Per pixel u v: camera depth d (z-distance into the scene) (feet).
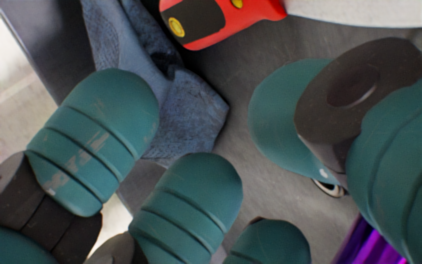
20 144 1.755
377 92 0.323
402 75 0.317
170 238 0.431
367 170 0.295
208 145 1.338
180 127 1.294
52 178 0.372
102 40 1.288
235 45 0.979
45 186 0.371
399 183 0.265
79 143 0.387
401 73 0.319
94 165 0.386
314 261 1.406
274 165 1.201
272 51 0.885
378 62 0.344
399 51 0.336
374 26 0.622
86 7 1.302
